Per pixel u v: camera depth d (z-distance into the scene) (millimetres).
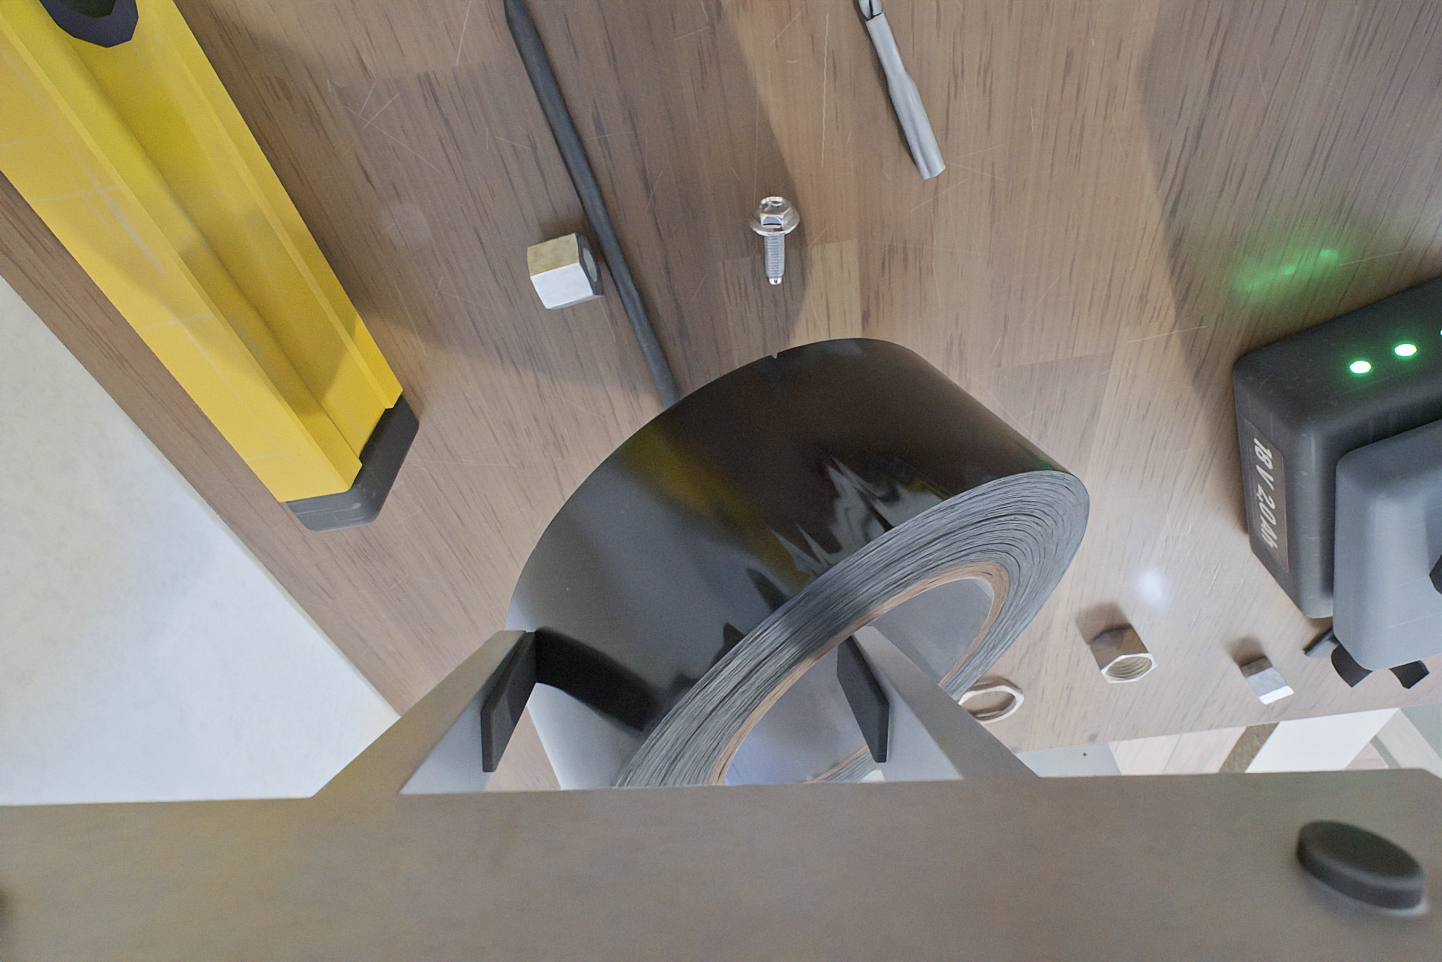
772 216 191
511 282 212
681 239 206
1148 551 310
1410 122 196
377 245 203
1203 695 393
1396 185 207
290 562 286
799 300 221
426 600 305
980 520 135
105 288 155
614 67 177
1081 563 312
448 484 263
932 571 138
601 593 130
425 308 216
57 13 134
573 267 192
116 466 234
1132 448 269
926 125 184
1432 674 391
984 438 137
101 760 215
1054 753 1004
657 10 169
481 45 172
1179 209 208
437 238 202
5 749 190
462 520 275
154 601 240
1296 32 179
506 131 185
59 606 209
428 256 206
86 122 136
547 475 263
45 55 130
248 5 164
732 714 129
